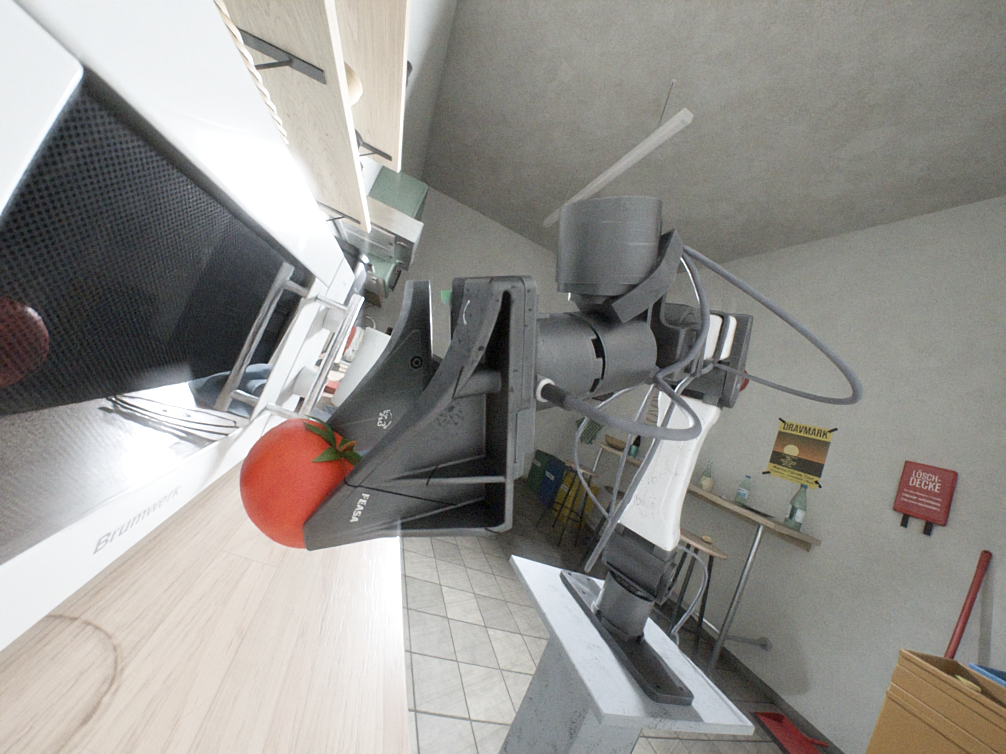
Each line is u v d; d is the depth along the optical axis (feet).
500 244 13.844
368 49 2.506
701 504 7.698
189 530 0.665
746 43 4.624
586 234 0.532
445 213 13.343
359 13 2.219
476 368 0.362
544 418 14.169
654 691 0.967
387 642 0.608
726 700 1.071
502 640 4.362
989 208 4.748
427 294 0.586
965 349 4.545
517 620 4.906
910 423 4.877
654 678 1.028
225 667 0.443
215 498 0.802
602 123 7.203
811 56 4.370
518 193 11.200
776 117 5.425
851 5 3.649
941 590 3.869
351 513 0.361
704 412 1.185
